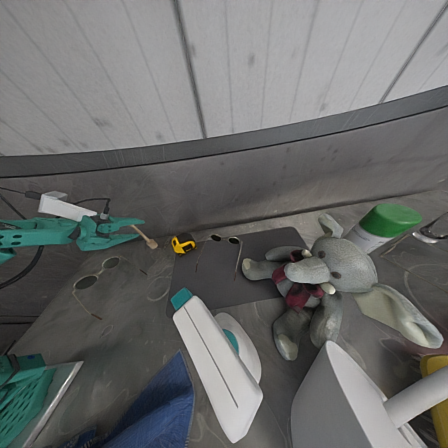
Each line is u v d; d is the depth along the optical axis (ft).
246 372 0.303
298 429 0.572
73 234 0.792
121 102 0.821
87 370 0.981
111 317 1.168
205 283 1.260
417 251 1.303
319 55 0.806
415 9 0.784
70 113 0.840
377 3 0.742
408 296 1.080
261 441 0.739
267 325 1.016
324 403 0.516
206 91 0.827
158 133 0.942
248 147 1.083
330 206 1.806
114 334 1.088
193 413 0.792
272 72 0.815
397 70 0.923
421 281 1.142
